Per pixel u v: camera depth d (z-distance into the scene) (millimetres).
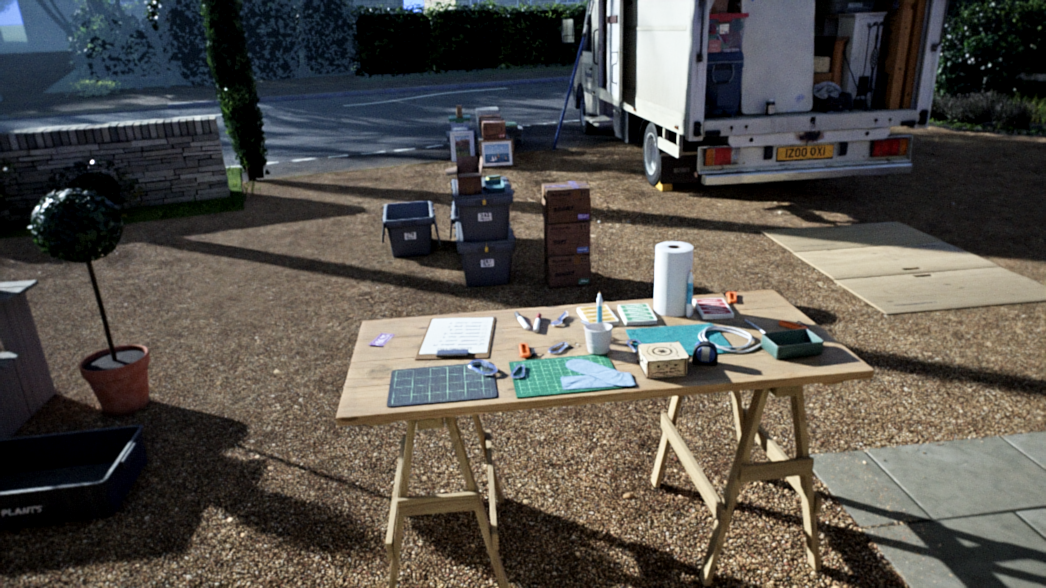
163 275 5424
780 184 6572
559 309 2486
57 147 7188
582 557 2393
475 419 2535
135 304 4845
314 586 2319
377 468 2932
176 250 6047
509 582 2300
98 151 7342
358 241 6109
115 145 7383
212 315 4609
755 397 2052
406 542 2495
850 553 2363
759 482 2742
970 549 2359
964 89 12177
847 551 2380
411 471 2904
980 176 7578
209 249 6045
